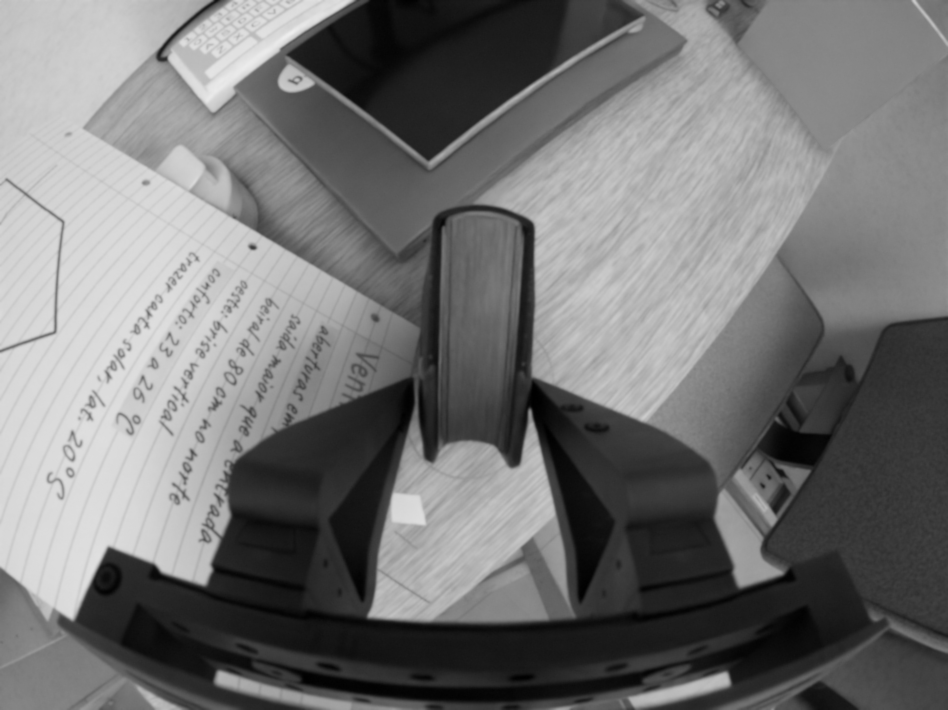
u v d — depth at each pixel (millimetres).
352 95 245
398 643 53
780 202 280
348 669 52
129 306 143
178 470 129
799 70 255
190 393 148
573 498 110
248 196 266
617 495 74
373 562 102
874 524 248
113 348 130
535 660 51
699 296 267
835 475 339
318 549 67
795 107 290
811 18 198
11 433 81
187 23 287
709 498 70
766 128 289
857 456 325
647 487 70
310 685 62
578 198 272
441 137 242
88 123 275
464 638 54
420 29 253
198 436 142
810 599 51
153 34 267
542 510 249
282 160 270
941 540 162
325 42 251
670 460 76
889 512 238
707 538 66
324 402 190
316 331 207
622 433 91
